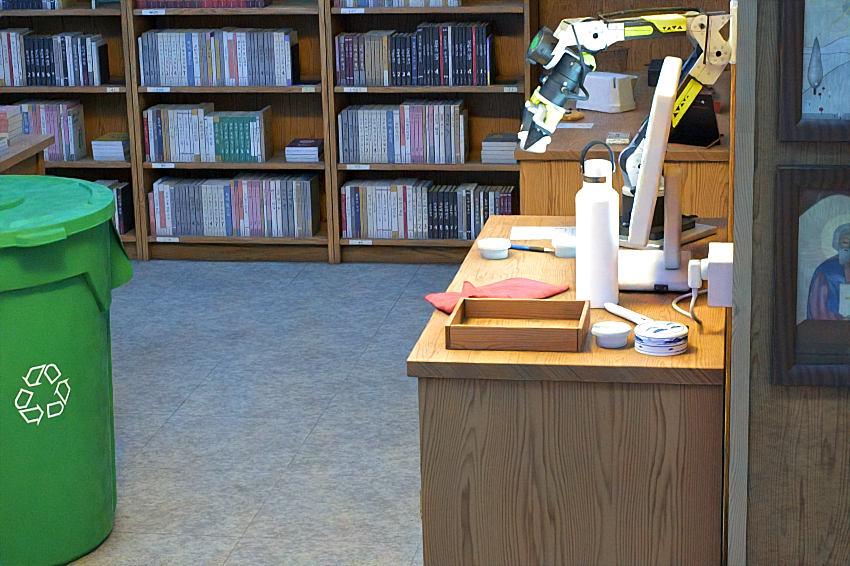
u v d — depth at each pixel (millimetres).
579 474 2948
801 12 2498
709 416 2888
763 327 2633
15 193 4492
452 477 2984
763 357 2644
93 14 7188
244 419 5507
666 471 2923
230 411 5582
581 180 5353
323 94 7118
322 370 5954
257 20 7386
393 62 7069
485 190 7181
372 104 7267
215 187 7313
